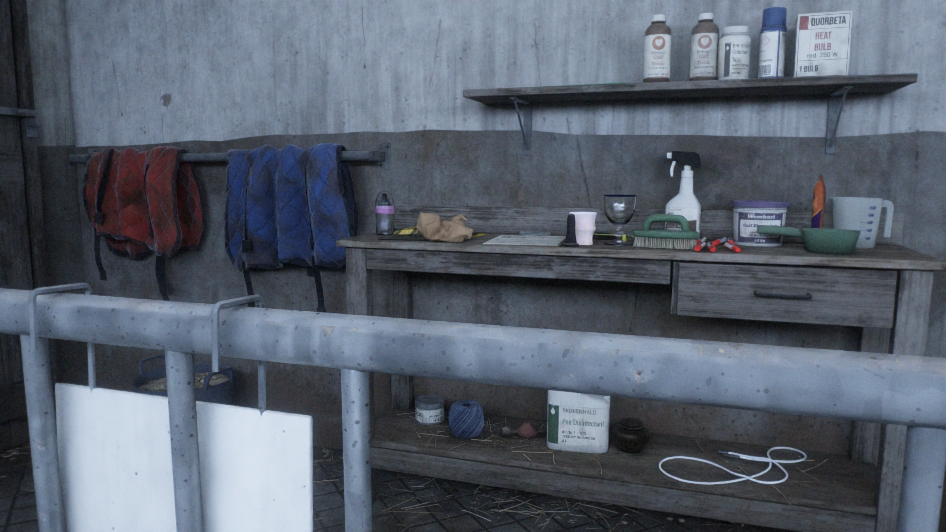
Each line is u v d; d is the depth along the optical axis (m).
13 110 2.481
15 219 2.551
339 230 2.347
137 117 2.745
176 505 0.371
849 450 2.033
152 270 2.820
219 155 2.495
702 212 2.084
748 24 1.996
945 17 1.839
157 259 2.715
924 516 0.252
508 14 2.216
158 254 2.584
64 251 2.841
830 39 1.778
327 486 2.328
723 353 0.267
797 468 1.956
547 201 2.255
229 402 2.557
